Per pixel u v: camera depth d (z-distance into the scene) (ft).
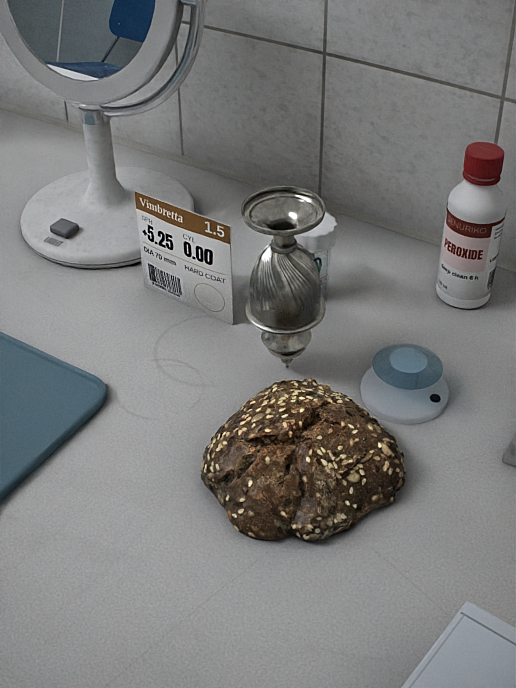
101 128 2.280
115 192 2.407
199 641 1.480
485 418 1.888
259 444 1.672
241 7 2.325
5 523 1.674
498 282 2.267
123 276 2.293
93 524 1.674
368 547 1.631
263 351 2.062
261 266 1.801
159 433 1.861
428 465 1.787
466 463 1.789
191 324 2.139
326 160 2.462
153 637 1.485
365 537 1.649
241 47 2.401
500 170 1.966
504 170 2.170
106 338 2.100
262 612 1.525
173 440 1.845
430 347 2.070
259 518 1.627
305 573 1.588
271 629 1.498
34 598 1.543
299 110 2.416
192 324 2.139
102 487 1.746
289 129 2.472
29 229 2.383
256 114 2.506
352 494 1.661
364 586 1.565
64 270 2.316
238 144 2.606
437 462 1.793
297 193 1.793
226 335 2.107
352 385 1.971
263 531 1.627
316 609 1.529
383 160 2.357
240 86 2.480
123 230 2.353
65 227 2.328
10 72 2.984
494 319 2.149
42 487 1.745
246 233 2.444
